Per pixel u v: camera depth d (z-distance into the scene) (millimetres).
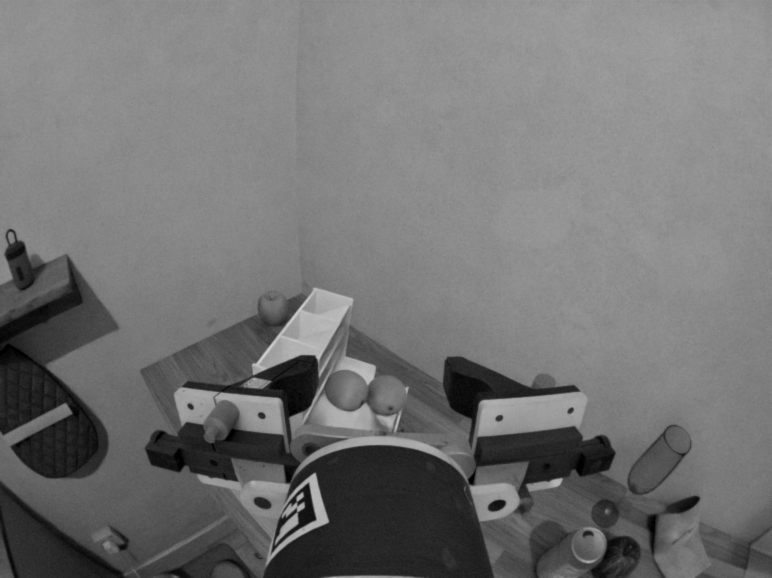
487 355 619
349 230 754
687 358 362
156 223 601
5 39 204
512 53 397
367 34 536
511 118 441
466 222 556
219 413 107
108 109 436
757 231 247
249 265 815
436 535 60
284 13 593
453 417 641
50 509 496
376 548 55
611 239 404
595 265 432
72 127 396
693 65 238
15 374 383
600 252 421
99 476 627
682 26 222
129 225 558
